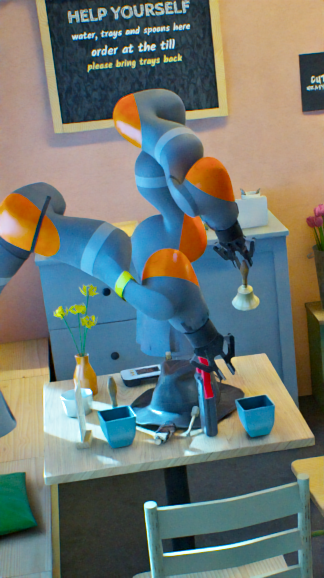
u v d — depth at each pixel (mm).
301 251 4937
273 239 4448
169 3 4484
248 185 4798
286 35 4623
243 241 3246
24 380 4346
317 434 4734
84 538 4029
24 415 3997
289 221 4883
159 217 3524
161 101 3321
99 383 3414
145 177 3408
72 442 3000
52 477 2811
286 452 4587
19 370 4462
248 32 4591
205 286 4469
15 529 3107
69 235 2695
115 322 4442
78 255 2710
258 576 2491
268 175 4800
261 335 4579
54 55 4470
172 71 4573
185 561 2419
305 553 2495
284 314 4559
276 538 2456
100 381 3430
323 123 4769
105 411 2963
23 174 4614
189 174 3108
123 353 4490
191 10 4509
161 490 4348
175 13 4501
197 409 3046
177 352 3587
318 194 4867
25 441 3772
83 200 4692
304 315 5037
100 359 4480
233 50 4604
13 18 4412
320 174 4839
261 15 4579
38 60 4480
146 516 2353
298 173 4820
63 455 2923
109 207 4722
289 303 4547
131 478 4473
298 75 4685
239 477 4401
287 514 2433
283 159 4789
